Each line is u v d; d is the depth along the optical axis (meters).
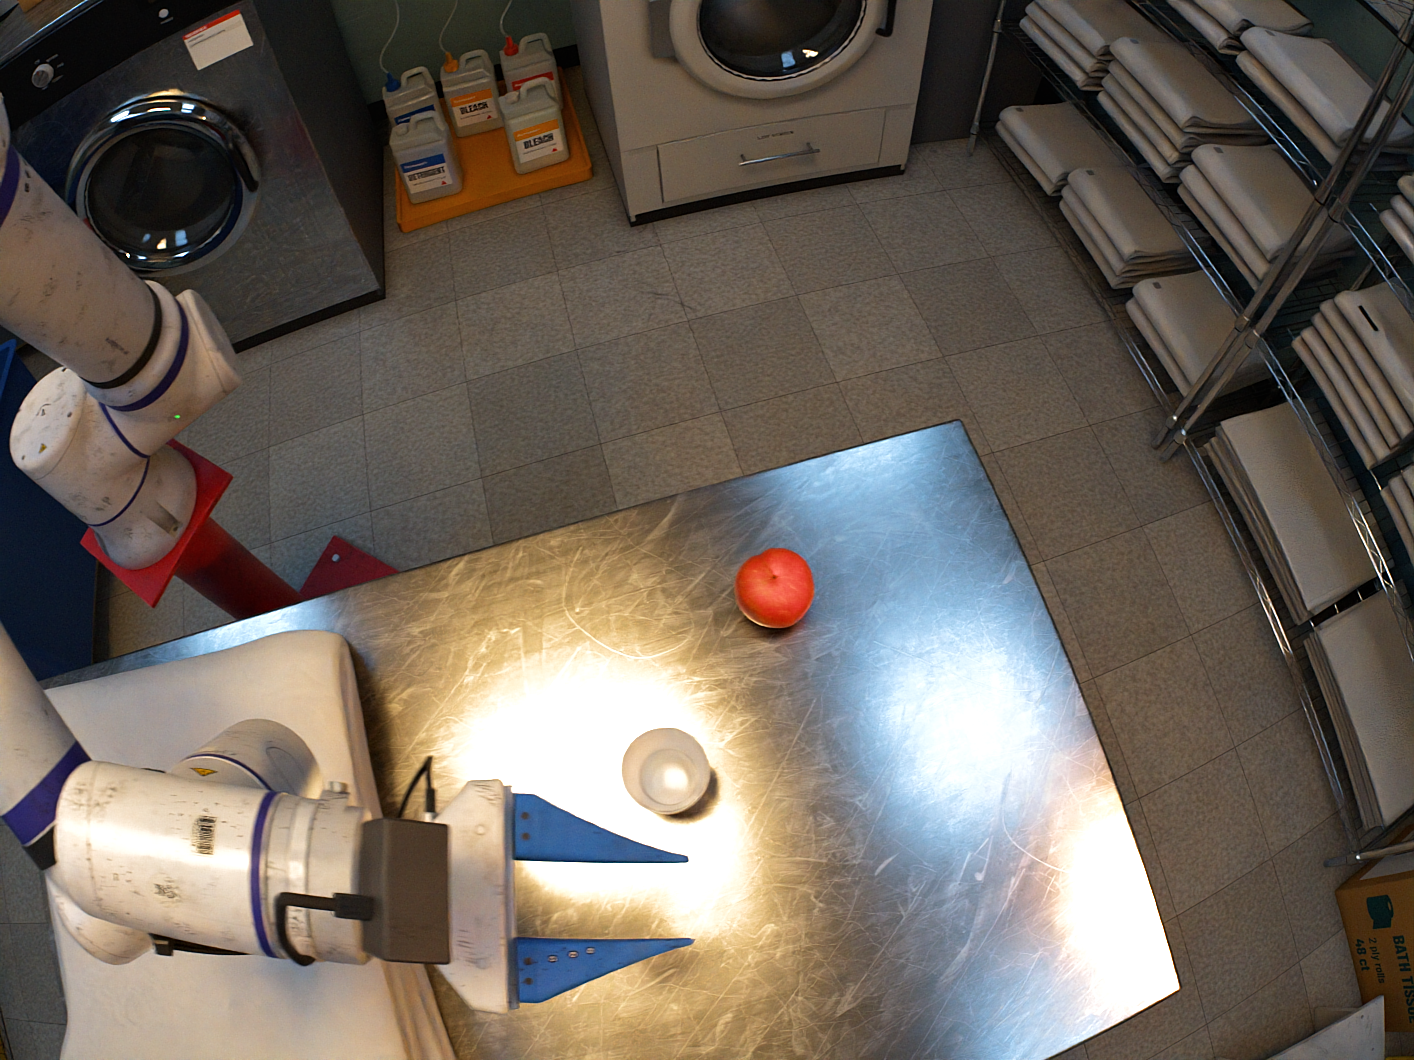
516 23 2.516
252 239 1.881
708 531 0.959
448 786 0.836
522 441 2.046
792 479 0.985
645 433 2.046
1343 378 1.323
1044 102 2.622
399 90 2.308
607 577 0.937
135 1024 0.626
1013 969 0.736
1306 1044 1.111
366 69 2.458
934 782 0.829
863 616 0.911
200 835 0.345
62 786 0.406
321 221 1.931
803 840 0.808
